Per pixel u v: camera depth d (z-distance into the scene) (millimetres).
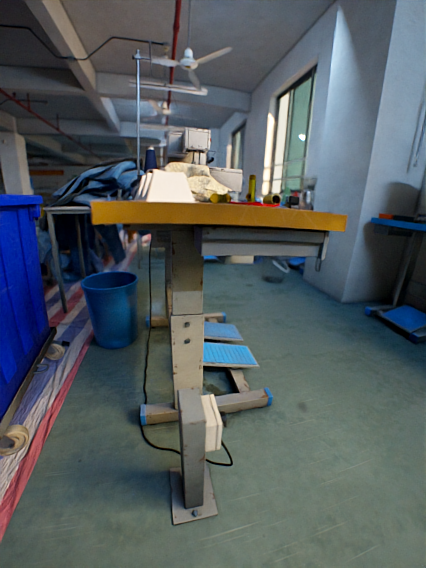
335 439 770
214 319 1494
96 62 3889
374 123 1487
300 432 800
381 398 954
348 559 461
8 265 658
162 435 766
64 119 6839
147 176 480
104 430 760
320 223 504
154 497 578
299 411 892
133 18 2836
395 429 801
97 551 457
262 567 451
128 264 2773
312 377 1087
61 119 6816
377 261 1919
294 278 2595
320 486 621
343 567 448
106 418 807
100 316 1121
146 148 11030
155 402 903
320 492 605
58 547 453
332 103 1861
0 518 485
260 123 4737
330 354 1268
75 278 2178
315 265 2319
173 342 700
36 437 697
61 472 610
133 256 3160
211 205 435
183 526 520
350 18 1543
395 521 528
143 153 11084
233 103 5069
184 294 657
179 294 653
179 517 534
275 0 2460
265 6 2565
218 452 720
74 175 13689
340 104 1773
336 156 1896
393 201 1739
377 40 1362
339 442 758
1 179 12570
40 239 1699
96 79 4258
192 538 498
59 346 1063
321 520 538
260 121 4728
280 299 1998
